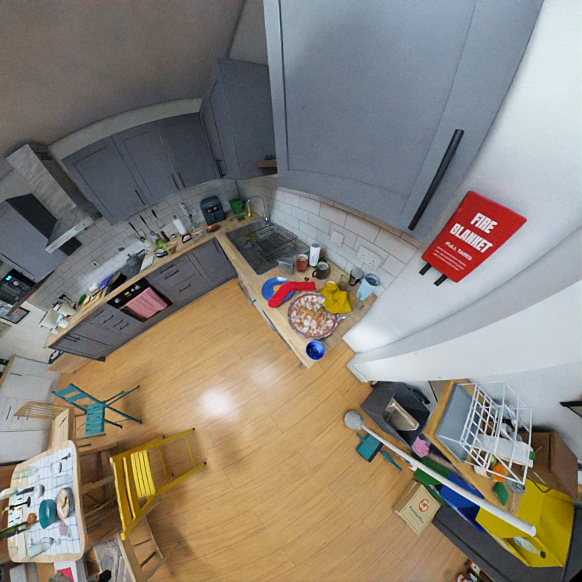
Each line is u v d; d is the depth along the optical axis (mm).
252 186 1279
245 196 1577
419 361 430
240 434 818
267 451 721
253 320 1624
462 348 247
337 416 886
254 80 336
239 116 453
